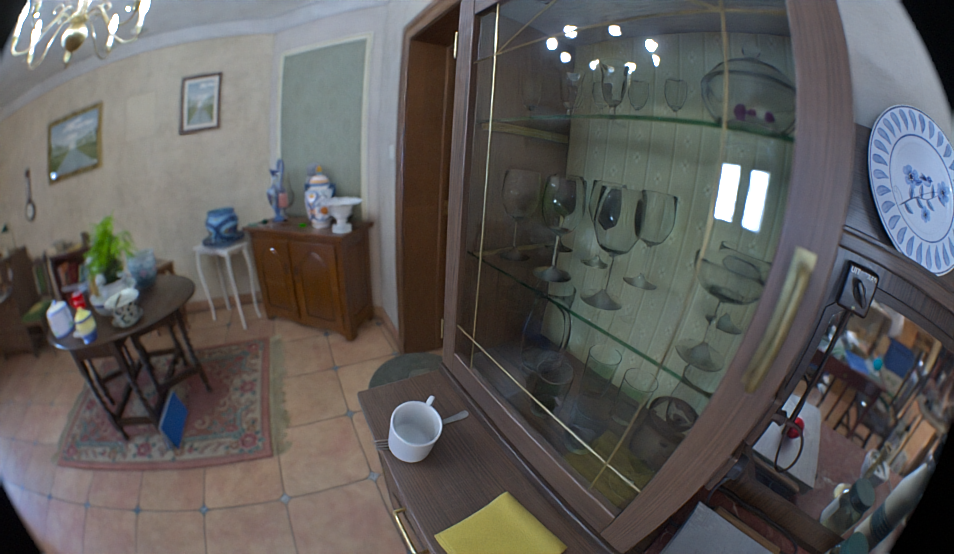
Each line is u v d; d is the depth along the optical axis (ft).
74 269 3.974
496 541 1.047
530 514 1.184
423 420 1.615
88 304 2.747
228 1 3.853
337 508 3.226
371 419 1.758
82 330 1.878
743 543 0.624
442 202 5.905
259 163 7.197
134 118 4.409
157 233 5.970
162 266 5.402
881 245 0.357
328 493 3.429
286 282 6.930
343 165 7.009
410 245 5.923
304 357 6.373
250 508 2.786
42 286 2.959
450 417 1.828
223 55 5.352
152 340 5.539
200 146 6.021
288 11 5.322
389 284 7.222
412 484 1.349
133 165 4.884
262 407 4.675
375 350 6.974
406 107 4.899
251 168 7.116
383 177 6.558
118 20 1.999
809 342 0.784
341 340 7.197
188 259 6.792
